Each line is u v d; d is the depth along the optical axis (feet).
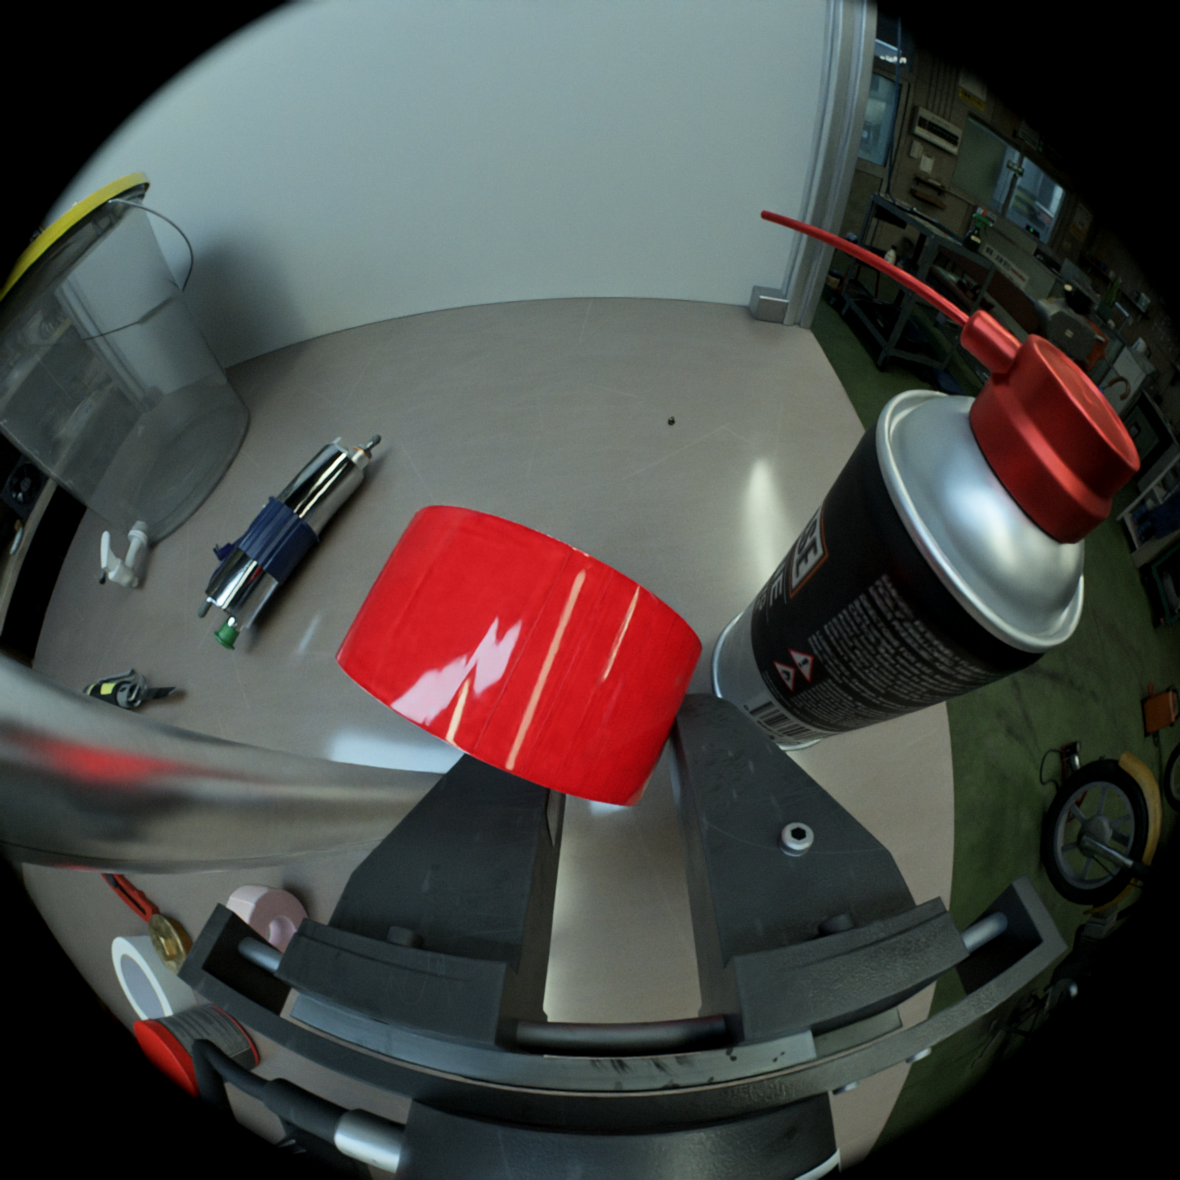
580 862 0.700
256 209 0.961
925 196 5.224
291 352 1.641
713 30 0.461
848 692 0.428
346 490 1.046
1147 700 2.102
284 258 1.232
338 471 1.006
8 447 0.968
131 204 0.338
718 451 1.130
